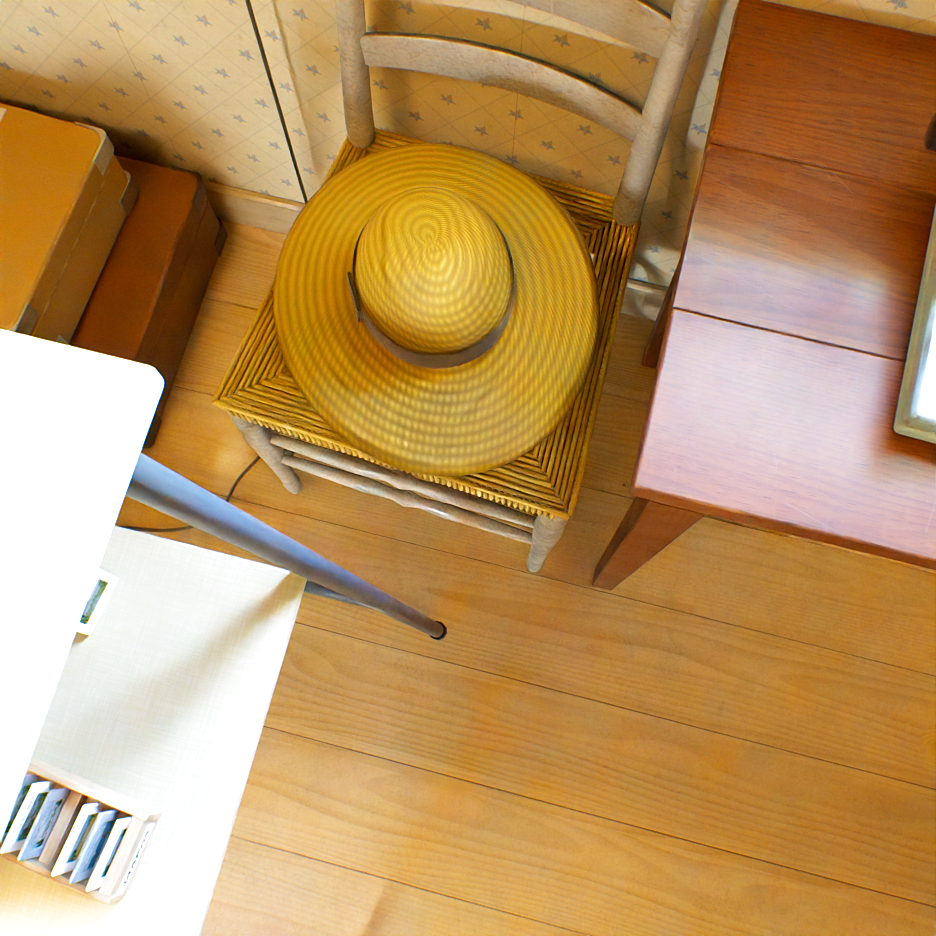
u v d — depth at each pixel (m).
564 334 1.048
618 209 1.189
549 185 1.226
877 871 1.438
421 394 1.031
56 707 0.785
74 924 0.743
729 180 0.902
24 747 0.371
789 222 0.891
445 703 1.502
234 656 0.795
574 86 1.060
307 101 1.345
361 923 1.421
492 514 1.278
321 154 1.464
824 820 1.457
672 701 1.502
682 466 0.831
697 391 0.848
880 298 0.871
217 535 0.595
